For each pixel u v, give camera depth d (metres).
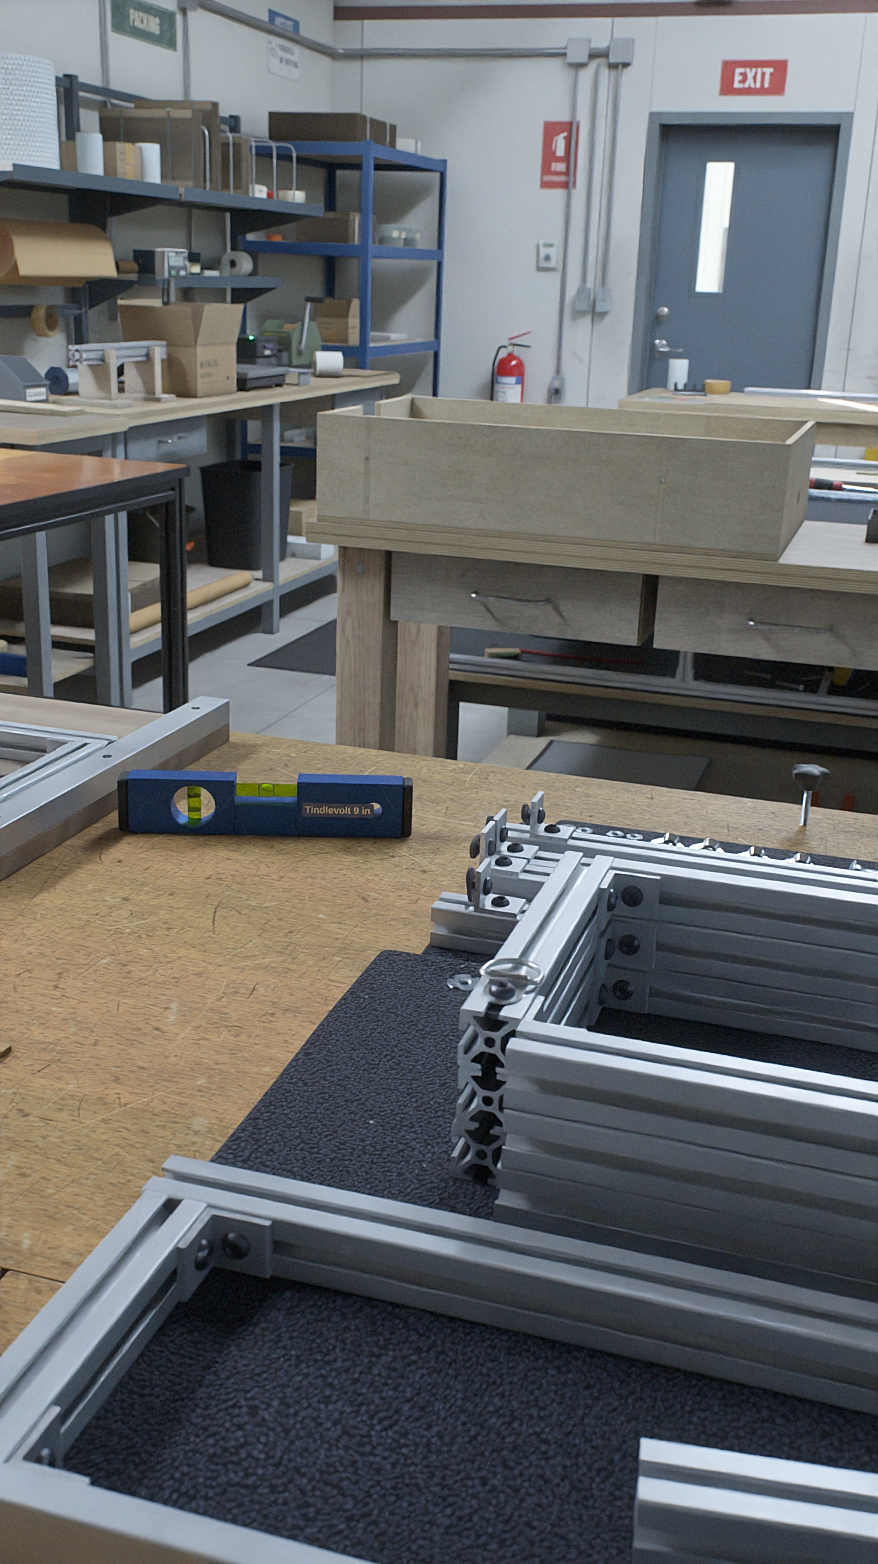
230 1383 0.509
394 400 2.968
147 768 1.285
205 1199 0.563
